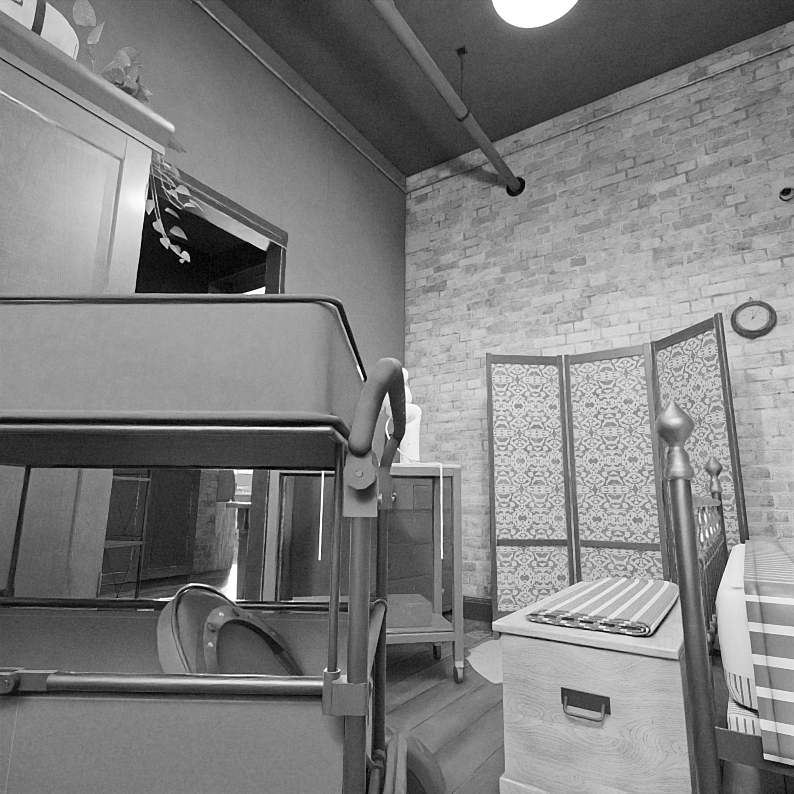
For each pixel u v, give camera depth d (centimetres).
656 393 289.3
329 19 296.6
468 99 354.6
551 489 308.1
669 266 309.1
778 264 277.8
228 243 558.0
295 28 302.5
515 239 371.1
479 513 350.4
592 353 314.7
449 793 137.3
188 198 257.5
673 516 98.7
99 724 61.7
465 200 401.5
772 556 140.9
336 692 56.8
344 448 69.1
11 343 58.6
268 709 61.7
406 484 301.0
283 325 58.0
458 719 183.9
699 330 260.9
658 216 317.6
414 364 402.3
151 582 445.4
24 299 59.1
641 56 319.0
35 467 124.1
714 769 88.4
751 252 286.4
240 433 55.8
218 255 580.6
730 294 288.6
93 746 61.3
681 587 95.8
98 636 104.4
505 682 138.5
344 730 61.4
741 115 300.7
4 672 61.5
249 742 61.0
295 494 291.2
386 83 341.7
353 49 316.2
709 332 255.4
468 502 356.3
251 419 55.2
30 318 59.2
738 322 279.3
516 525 302.3
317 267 331.2
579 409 314.0
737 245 290.7
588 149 351.2
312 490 284.5
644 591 172.2
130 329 58.4
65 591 138.6
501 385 318.7
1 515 128.4
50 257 143.9
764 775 148.1
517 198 375.9
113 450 80.2
